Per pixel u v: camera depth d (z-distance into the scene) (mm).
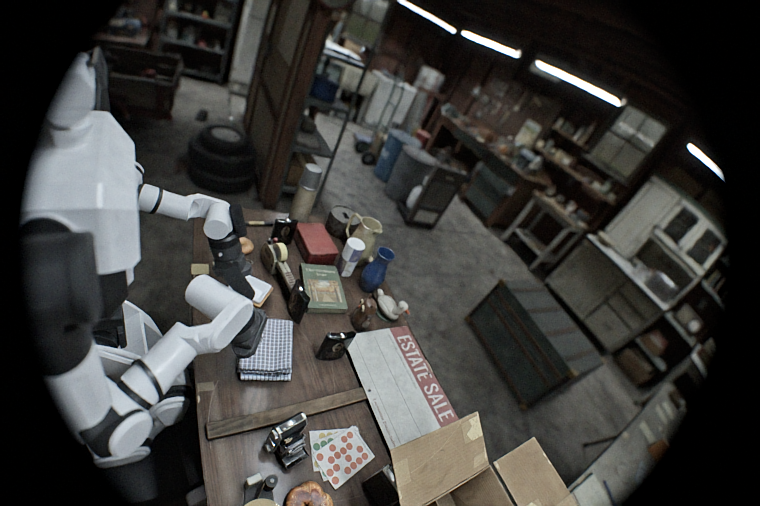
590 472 1004
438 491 596
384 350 1058
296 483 677
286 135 2268
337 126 5120
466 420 698
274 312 1021
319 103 2304
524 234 4108
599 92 2856
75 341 268
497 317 2331
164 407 758
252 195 2718
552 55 4187
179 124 3140
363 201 3480
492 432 1860
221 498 591
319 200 3119
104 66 347
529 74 4475
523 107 4446
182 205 786
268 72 2764
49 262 224
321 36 1882
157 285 1694
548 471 680
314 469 715
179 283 1769
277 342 868
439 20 4443
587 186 3818
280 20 2550
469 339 2446
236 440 695
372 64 5486
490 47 5143
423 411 938
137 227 395
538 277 3866
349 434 814
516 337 2171
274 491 645
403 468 575
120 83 2157
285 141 2297
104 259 355
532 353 2060
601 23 3529
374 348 1048
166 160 2587
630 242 3058
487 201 4368
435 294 2713
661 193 2800
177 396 784
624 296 2878
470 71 5538
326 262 1289
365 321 1061
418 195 3401
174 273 1803
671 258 2920
